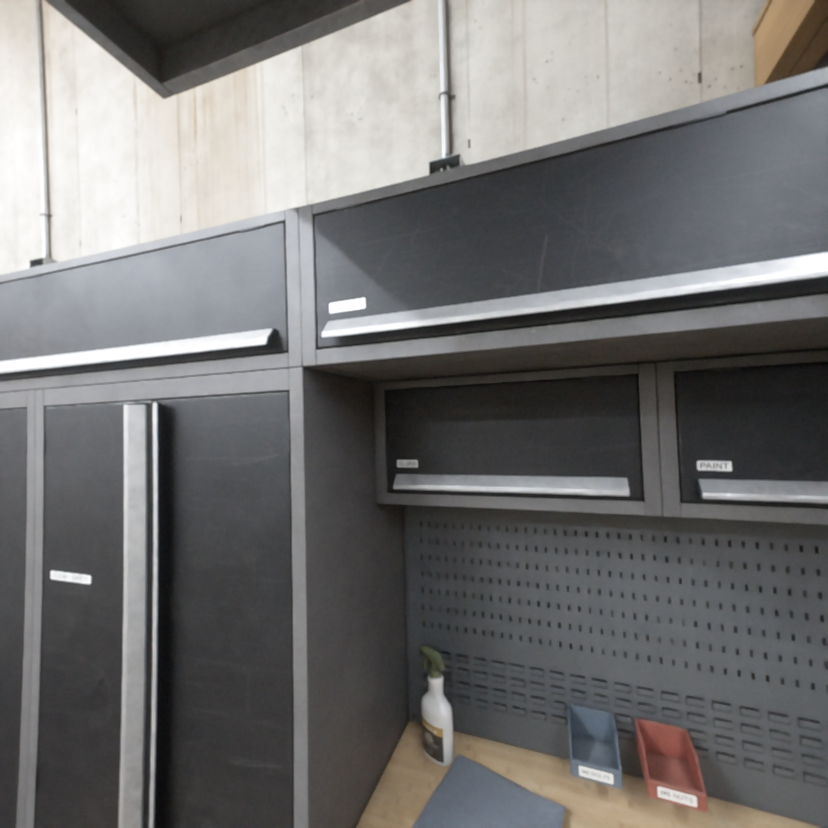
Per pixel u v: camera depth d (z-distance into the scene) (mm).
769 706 975
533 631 1152
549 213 661
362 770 991
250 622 846
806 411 806
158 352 909
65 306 1059
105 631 987
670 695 1035
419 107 1383
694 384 867
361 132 1456
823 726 943
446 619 1237
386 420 1116
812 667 950
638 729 1023
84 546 1019
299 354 817
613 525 1088
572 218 649
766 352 828
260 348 852
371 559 1072
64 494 1048
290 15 703
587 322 638
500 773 1079
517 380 989
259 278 856
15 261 2108
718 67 1101
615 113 1180
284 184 1565
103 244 1897
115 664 973
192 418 911
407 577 1282
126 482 934
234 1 721
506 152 1282
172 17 748
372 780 1038
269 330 832
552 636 1135
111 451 995
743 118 578
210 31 762
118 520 982
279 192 1572
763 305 564
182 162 1741
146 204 1809
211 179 1687
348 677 943
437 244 724
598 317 635
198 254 913
